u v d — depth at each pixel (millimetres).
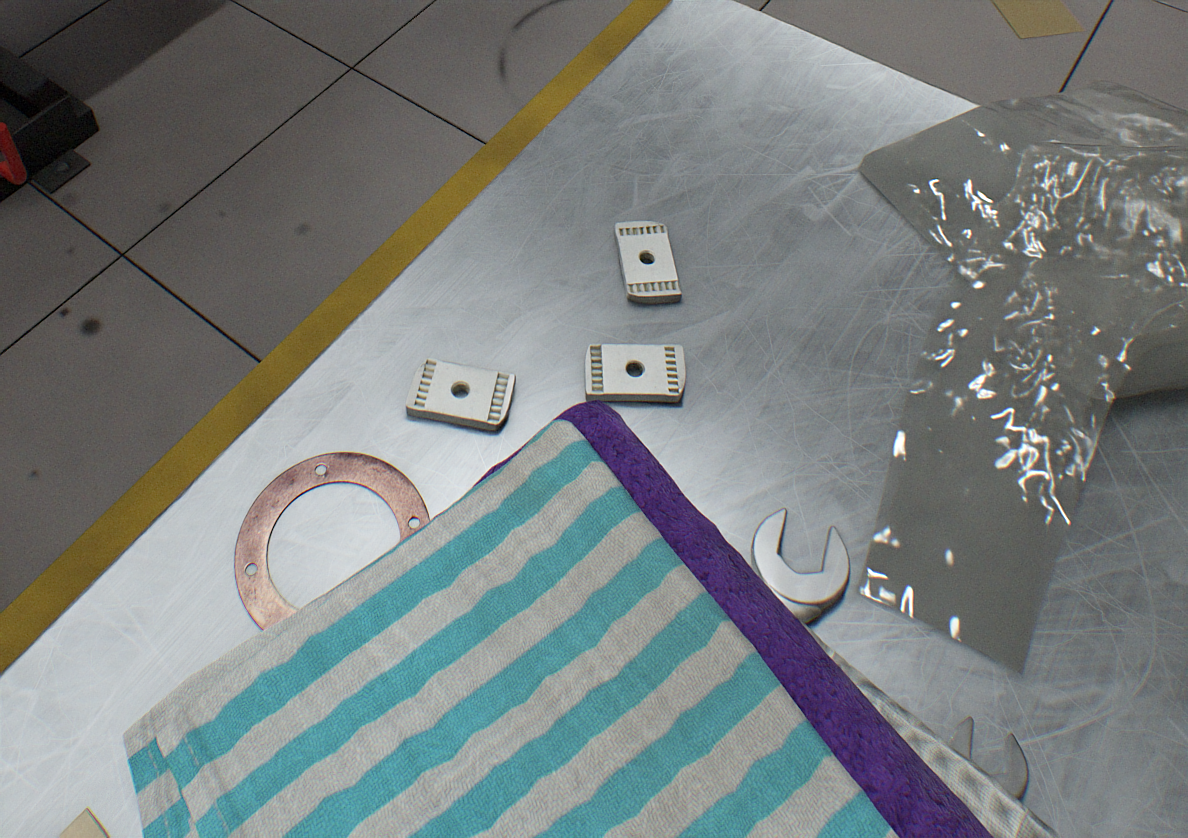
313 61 1815
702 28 505
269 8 1918
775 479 348
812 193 432
